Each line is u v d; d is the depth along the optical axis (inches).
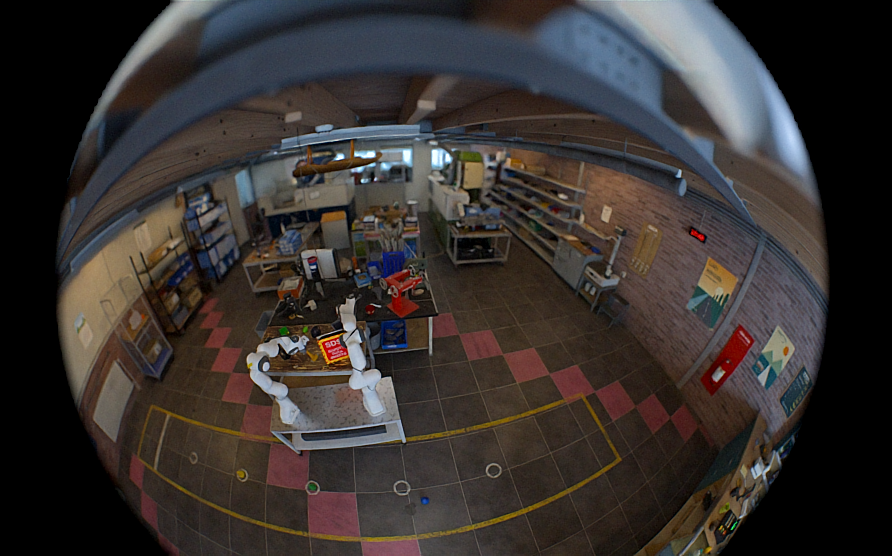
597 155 45.65
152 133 6.08
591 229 164.95
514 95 43.69
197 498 28.98
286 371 71.24
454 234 184.65
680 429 65.83
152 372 63.41
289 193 239.61
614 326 140.90
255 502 43.86
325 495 57.08
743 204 22.20
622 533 34.67
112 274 42.27
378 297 108.33
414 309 105.70
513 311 155.26
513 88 42.87
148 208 77.12
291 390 70.42
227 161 114.34
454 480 68.66
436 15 8.97
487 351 125.82
